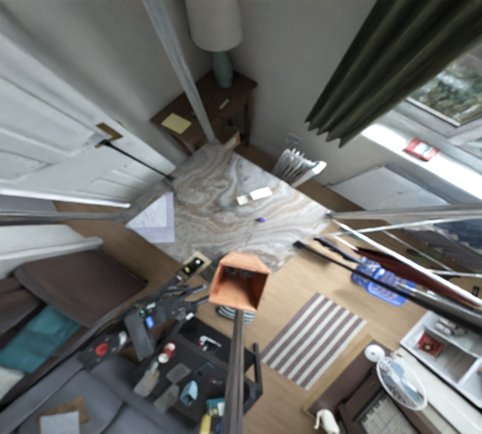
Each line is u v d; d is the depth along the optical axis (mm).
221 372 1061
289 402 1406
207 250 862
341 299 1503
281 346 1453
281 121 1137
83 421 1019
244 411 973
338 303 1499
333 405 1361
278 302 1504
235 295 614
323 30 576
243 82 912
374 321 1478
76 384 1084
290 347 1452
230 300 575
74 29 494
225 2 534
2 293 924
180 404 1040
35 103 444
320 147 1155
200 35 622
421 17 365
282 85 871
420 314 1483
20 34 438
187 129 881
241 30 644
